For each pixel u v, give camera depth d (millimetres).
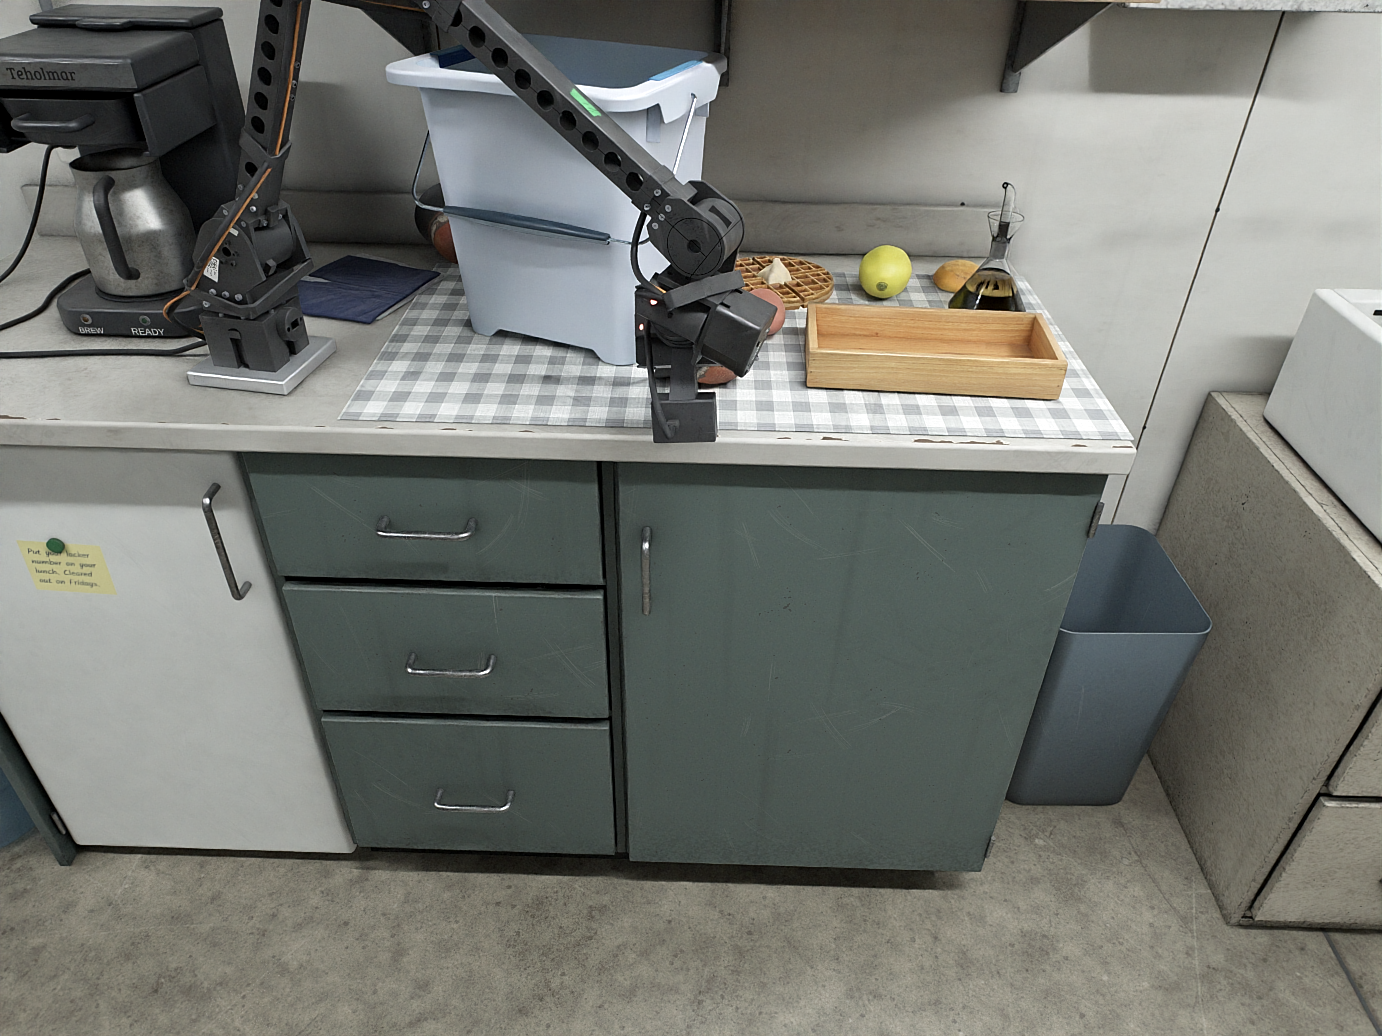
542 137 1086
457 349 1275
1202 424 1748
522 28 1421
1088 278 1619
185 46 1214
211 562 1296
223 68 1310
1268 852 1514
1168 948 1591
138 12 1256
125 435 1118
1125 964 1567
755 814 1520
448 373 1219
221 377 1171
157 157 1258
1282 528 1500
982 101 1462
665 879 1681
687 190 913
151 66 1141
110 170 1290
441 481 1168
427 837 1577
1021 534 1191
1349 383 1422
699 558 1226
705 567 1234
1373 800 1419
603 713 1396
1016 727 1390
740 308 934
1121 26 1398
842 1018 1489
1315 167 1504
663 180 893
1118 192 1535
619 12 1405
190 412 1133
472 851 1711
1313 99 1447
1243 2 1249
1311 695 1419
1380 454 1353
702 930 1605
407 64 1106
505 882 1672
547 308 1234
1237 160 1501
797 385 1207
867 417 1144
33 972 1530
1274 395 1607
